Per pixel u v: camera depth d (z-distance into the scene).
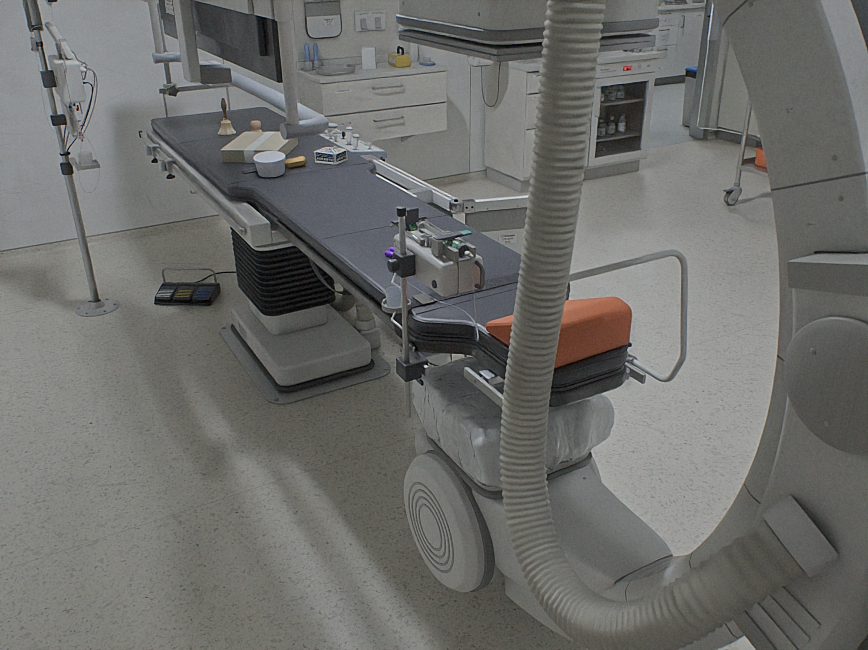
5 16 4.252
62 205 4.750
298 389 3.313
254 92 2.530
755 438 2.982
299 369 3.290
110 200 4.874
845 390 0.976
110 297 4.198
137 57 4.644
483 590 2.310
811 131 1.026
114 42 4.556
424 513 2.154
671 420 3.097
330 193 2.836
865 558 1.026
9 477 2.815
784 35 1.029
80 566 2.415
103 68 4.579
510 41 1.441
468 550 1.994
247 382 3.391
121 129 4.751
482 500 1.986
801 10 1.000
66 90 3.462
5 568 2.411
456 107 5.815
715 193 5.725
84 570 2.400
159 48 3.236
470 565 2.008
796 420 1.073
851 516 1.030
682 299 1.728
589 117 1.212
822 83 0.998
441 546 2.098
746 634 1.246
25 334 3.820
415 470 2.152
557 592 1.351
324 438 3.011
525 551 1.420
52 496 2.717
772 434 1.196
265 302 3.412
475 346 1.905
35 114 4.498
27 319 3.969
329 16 5.065
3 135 4.460
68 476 2.816
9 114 4.435
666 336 3.733
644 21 1.565
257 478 2.795
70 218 4.800
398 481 2.771
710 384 3.337
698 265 4.511
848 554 1.048
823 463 1.050
